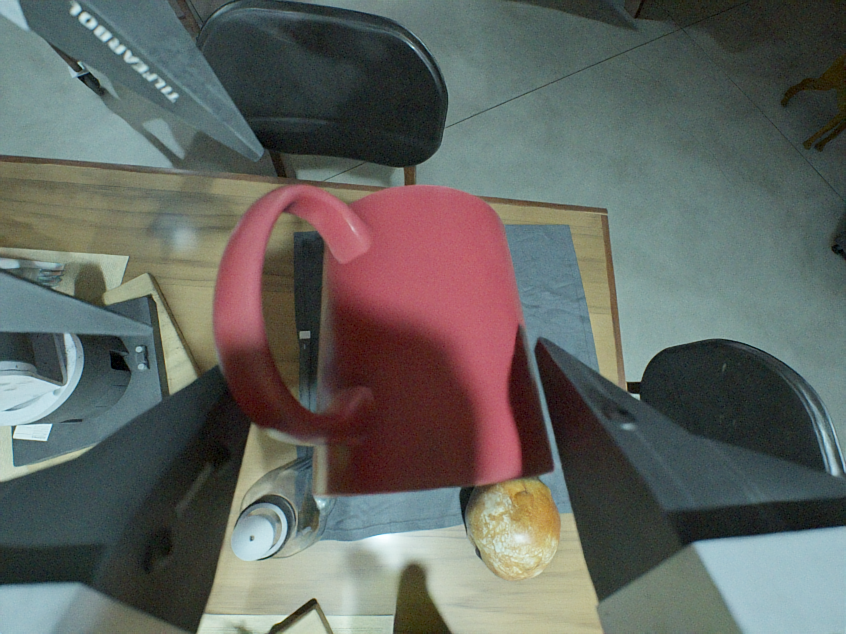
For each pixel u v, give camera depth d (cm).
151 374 36.4
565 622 36.4
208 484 6.9
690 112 169.9
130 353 36.7
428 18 169.6
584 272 48.1
